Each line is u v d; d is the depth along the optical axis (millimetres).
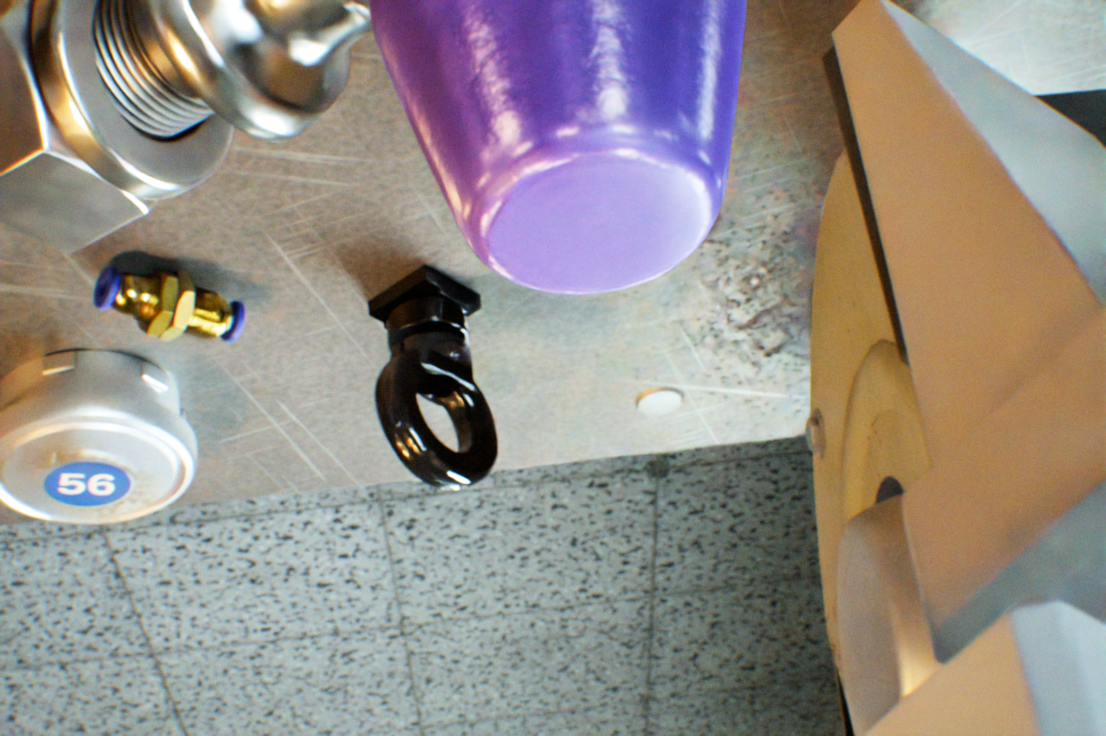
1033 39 478
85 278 509
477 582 2485
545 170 232
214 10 375
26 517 597
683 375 577
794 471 2360
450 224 509
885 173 127
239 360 545
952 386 110
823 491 502
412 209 503
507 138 233
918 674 384
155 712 2675
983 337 110
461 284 529
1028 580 94
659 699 2823
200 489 596
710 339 564
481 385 569
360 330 541
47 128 394
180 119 403
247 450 582
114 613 2444
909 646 385
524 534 2403
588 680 2746
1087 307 103
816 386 495
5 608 2404
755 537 2477
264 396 561
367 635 2565
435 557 2423
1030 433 97
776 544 2498
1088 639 83
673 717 2878
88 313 521
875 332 420
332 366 553
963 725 83
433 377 516
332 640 2565
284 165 483
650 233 243
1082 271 105
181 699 2652
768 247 533
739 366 577
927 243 119
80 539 2295
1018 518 95
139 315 501
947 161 121
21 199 406
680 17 239
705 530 2448
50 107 390
